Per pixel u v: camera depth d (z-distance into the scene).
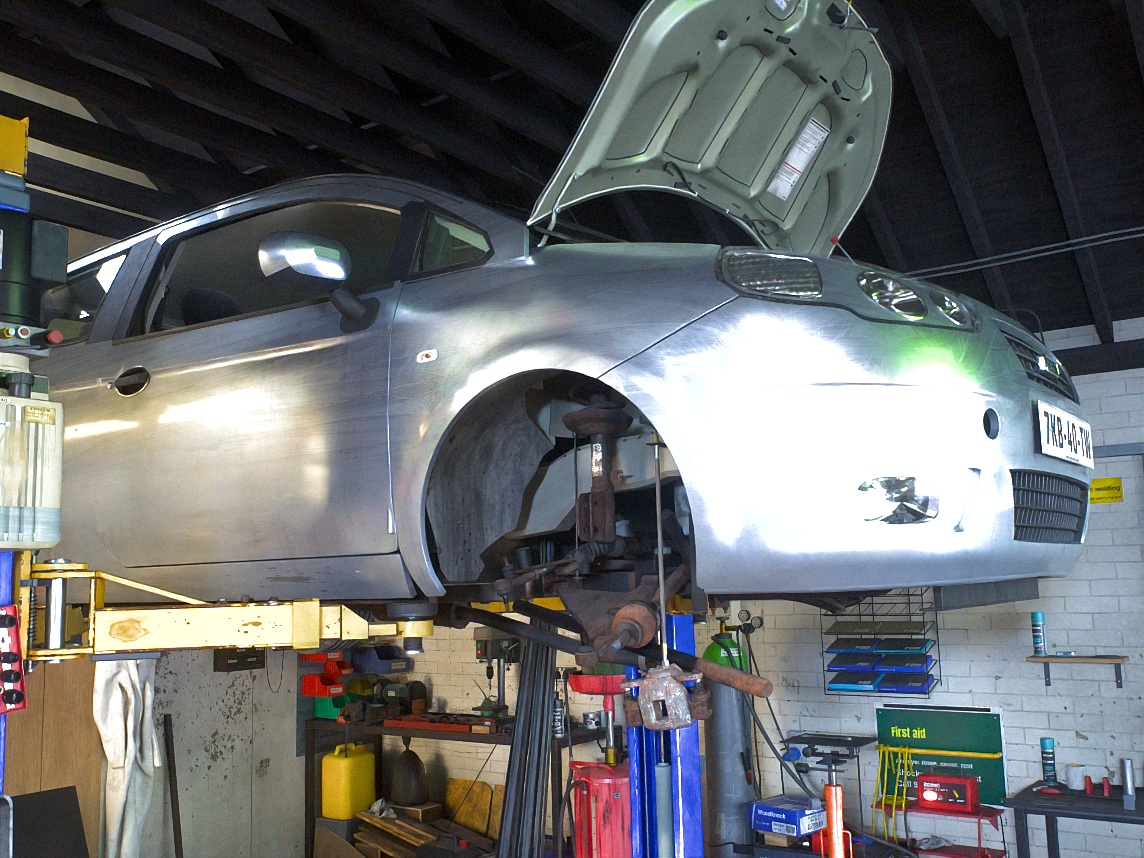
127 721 5.792
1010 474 2.134
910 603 5.351
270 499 2.764
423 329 2.504
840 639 5.484
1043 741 4.823
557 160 5.288
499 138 5.185
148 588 2.445
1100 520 4.894
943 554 2.022
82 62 4.310
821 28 2.829
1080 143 4.338
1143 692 4.731
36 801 5.476
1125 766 4.469
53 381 3.463
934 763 5.216
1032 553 2.267
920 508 2.045
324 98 4.369
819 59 2.921
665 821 4.595
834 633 5.377
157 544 3.053
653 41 2.449
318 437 2.668
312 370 2.716
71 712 5.699
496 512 2.613
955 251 4.930
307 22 3.788
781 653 5.743
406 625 2.565
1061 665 4.934
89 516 3.251
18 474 2.187
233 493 2.850
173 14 3.786
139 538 3.099
